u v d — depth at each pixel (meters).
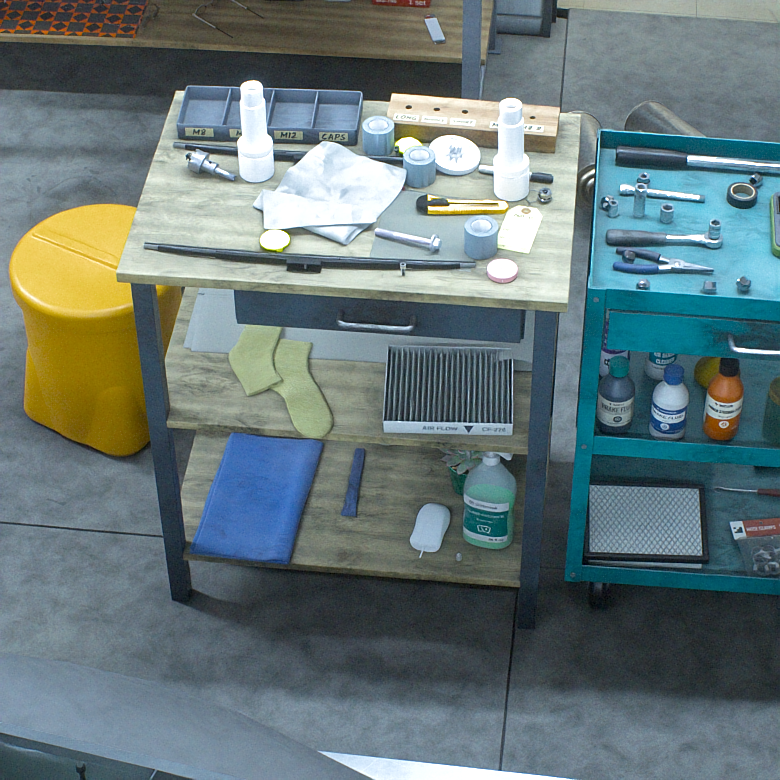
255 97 3.402
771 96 5.141
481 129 3.556
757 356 3.366
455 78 5.201
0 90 5.196
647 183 3.555
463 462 3.907
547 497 4.144
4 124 5.088
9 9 5.133
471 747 3.696
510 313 3.330
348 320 3.382
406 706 3.766
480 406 3.594
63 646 3.874
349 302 3.354
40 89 5.195
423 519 3.869
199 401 3.641
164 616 3.927
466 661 3.841
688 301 3.304
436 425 3.561
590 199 4.662
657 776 3.641
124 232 4.146
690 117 5.075
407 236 3.380
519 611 3.860
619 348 3.390
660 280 3.381
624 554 3.806
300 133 3.576
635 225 3.485
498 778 2.424
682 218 3.498
